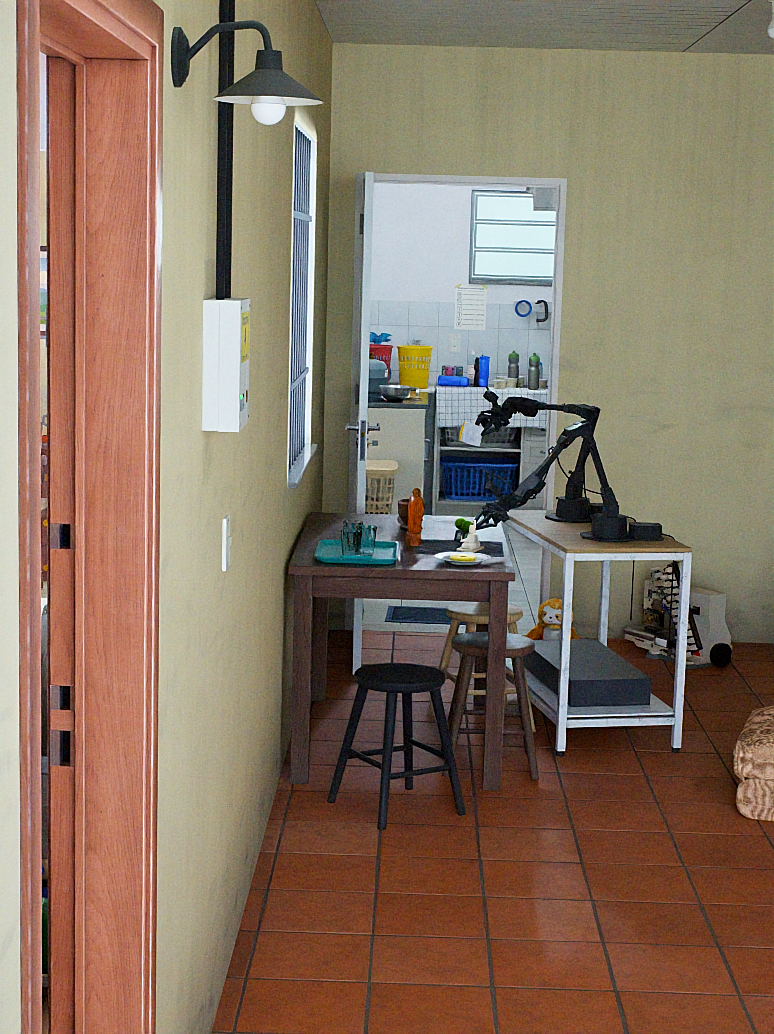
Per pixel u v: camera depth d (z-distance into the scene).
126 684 2.831
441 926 4.689
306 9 6.129
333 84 7.914
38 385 1.921
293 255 6.157
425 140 7.943
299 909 4.780
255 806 5.026
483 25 7.121
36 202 1.884
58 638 2.822
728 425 8.112
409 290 11.766
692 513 8.178
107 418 2.766
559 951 4.543
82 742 2.835
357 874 5.062
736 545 8.197
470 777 6.028
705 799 5.853
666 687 7.364
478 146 7.943
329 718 6.733
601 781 6.023
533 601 9.104
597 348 8.070
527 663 6.972
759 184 7.944
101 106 2.693
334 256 8.030
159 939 3.108
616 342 8.064
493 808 5.699
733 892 5.003
